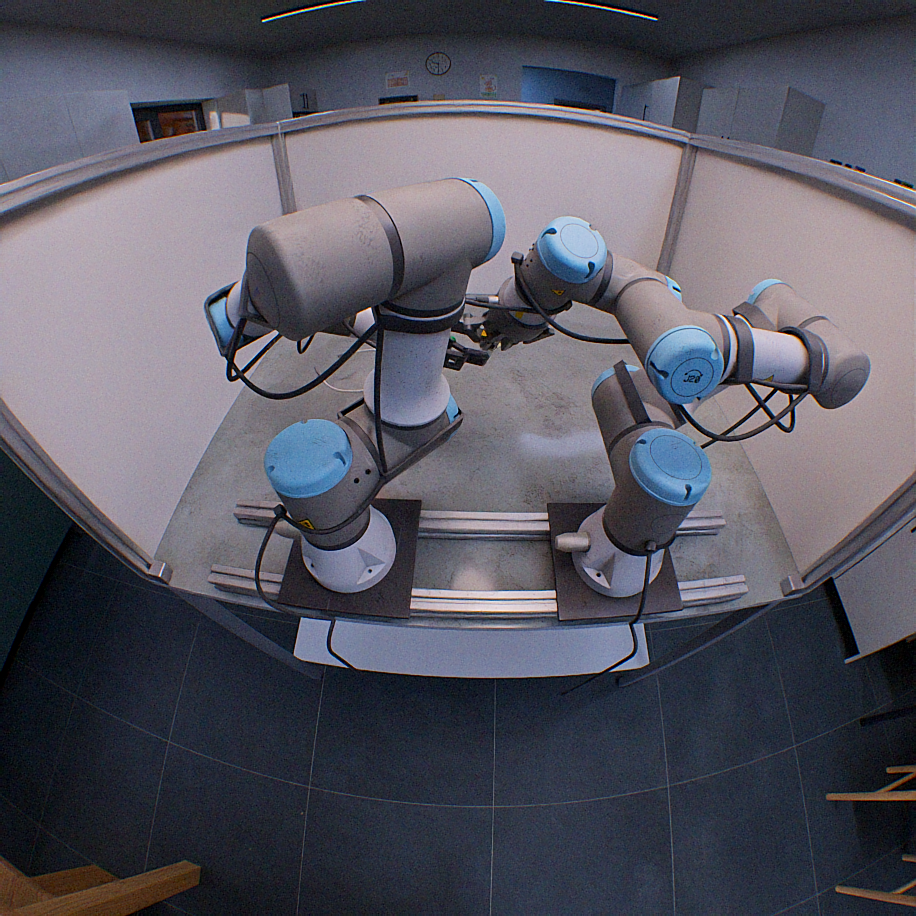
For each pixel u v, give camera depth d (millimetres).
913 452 276
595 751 991
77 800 642
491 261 1028
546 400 771
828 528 429
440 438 428
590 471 646
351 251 179
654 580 469
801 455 505
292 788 883
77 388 349
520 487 624
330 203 181
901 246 250
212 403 695
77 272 313
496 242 250
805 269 446
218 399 716
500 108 673
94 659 1052
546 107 661
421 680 1186
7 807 503
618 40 2383
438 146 775
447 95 3276
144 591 1314
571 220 292
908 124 707
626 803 850
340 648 1049
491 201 231
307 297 174
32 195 199
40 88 760
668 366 246
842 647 1075
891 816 530
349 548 422
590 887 663
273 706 1076
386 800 890
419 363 321
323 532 375
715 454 673
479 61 2929
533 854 761
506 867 735
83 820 600
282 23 1804
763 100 1392
